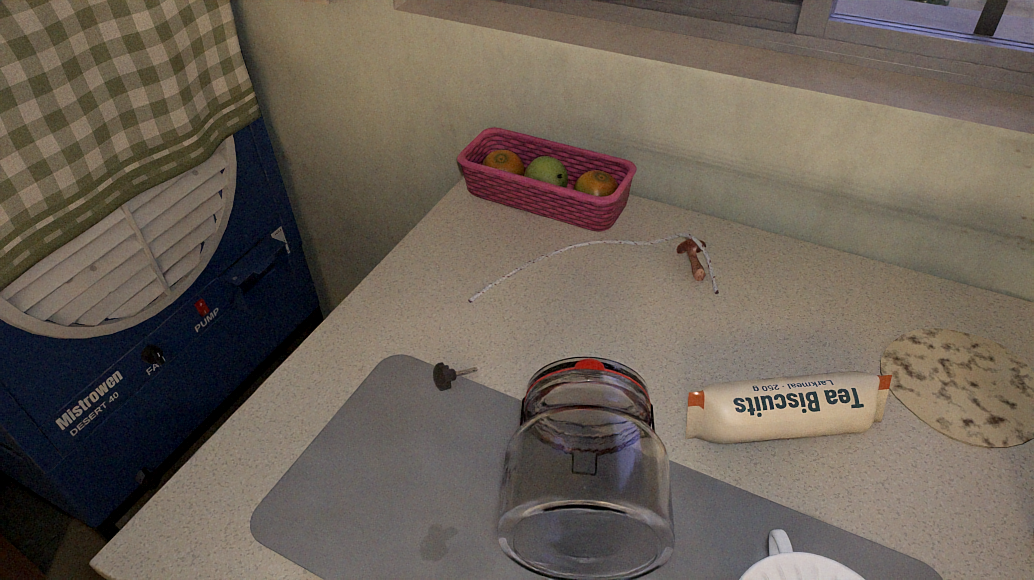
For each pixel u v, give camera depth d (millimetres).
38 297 1025
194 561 666
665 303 885
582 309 883
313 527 683
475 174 1019
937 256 909
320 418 778
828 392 703
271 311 1488
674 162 1006
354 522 685
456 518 684
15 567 1342
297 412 785
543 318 874
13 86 900
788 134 900
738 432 699
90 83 992
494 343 848
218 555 669
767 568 541
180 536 684
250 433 767
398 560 656
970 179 830
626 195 998
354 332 869
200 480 728
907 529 663
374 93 1198
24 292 1017
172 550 674
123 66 1028
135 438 1265
